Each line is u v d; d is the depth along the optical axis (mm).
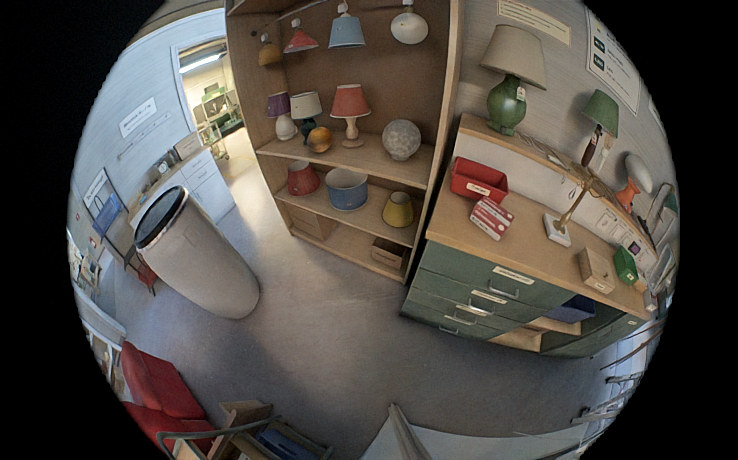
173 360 668
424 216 770
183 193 588
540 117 519
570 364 643
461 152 609
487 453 321
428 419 683
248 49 552
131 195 737
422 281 677
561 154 531
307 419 676
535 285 418
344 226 1555
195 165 1223
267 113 928
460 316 762
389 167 748
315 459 382
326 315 1162
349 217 1092
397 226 1032
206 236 709
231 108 3965
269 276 1343
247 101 758
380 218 1084
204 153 1295
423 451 215
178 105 945
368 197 1209
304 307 1193
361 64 719
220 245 827
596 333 360
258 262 1425
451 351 974
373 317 1158
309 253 1497
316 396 793
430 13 404
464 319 777
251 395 717
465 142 574
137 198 830
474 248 437
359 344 1037
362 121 977
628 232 277
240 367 838
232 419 367
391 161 783
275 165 1177
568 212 384
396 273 1266
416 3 381
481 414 639
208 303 762
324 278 1349
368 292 1278
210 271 725
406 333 1079
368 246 1420
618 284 258
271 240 1586
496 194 488
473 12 324
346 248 1409
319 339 1049
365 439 607
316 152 865
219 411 543
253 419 510
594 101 215
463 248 456
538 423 413
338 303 1222
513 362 838
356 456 513
